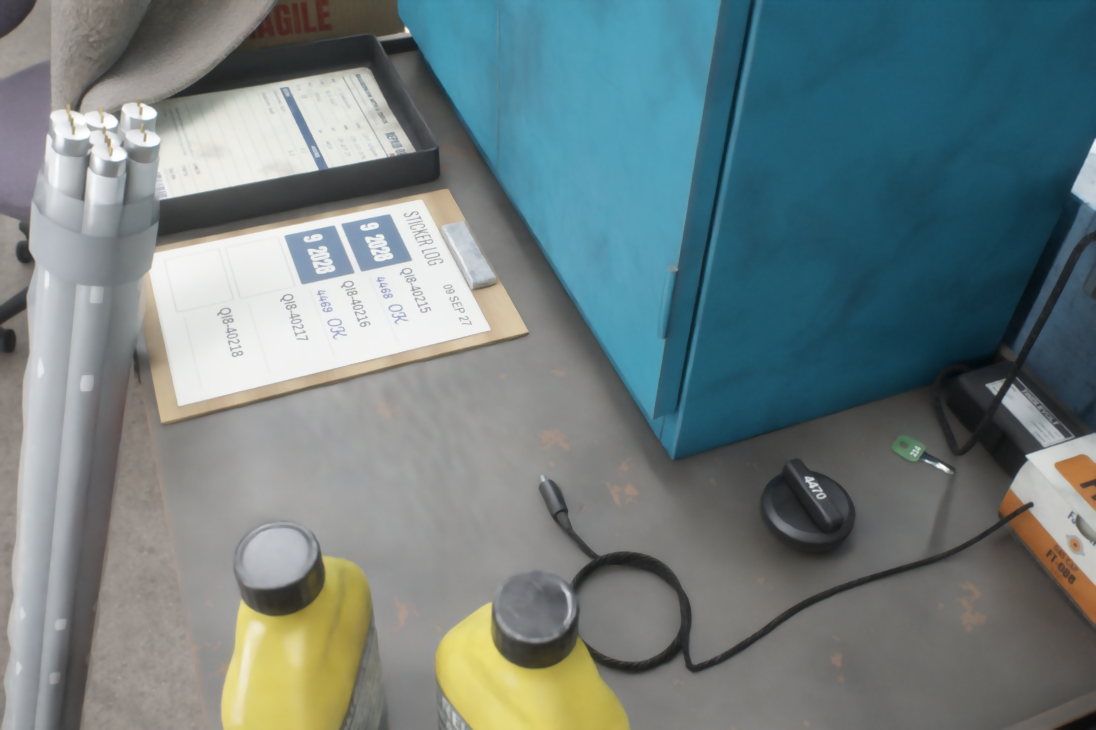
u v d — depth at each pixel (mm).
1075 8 653
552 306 950
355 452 822
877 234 730
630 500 799
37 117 2000
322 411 850
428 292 949
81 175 745
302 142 1103
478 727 509
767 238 689
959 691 697
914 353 853
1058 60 680
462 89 1039
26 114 2005
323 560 531
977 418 845
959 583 758
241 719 492
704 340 737
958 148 701
